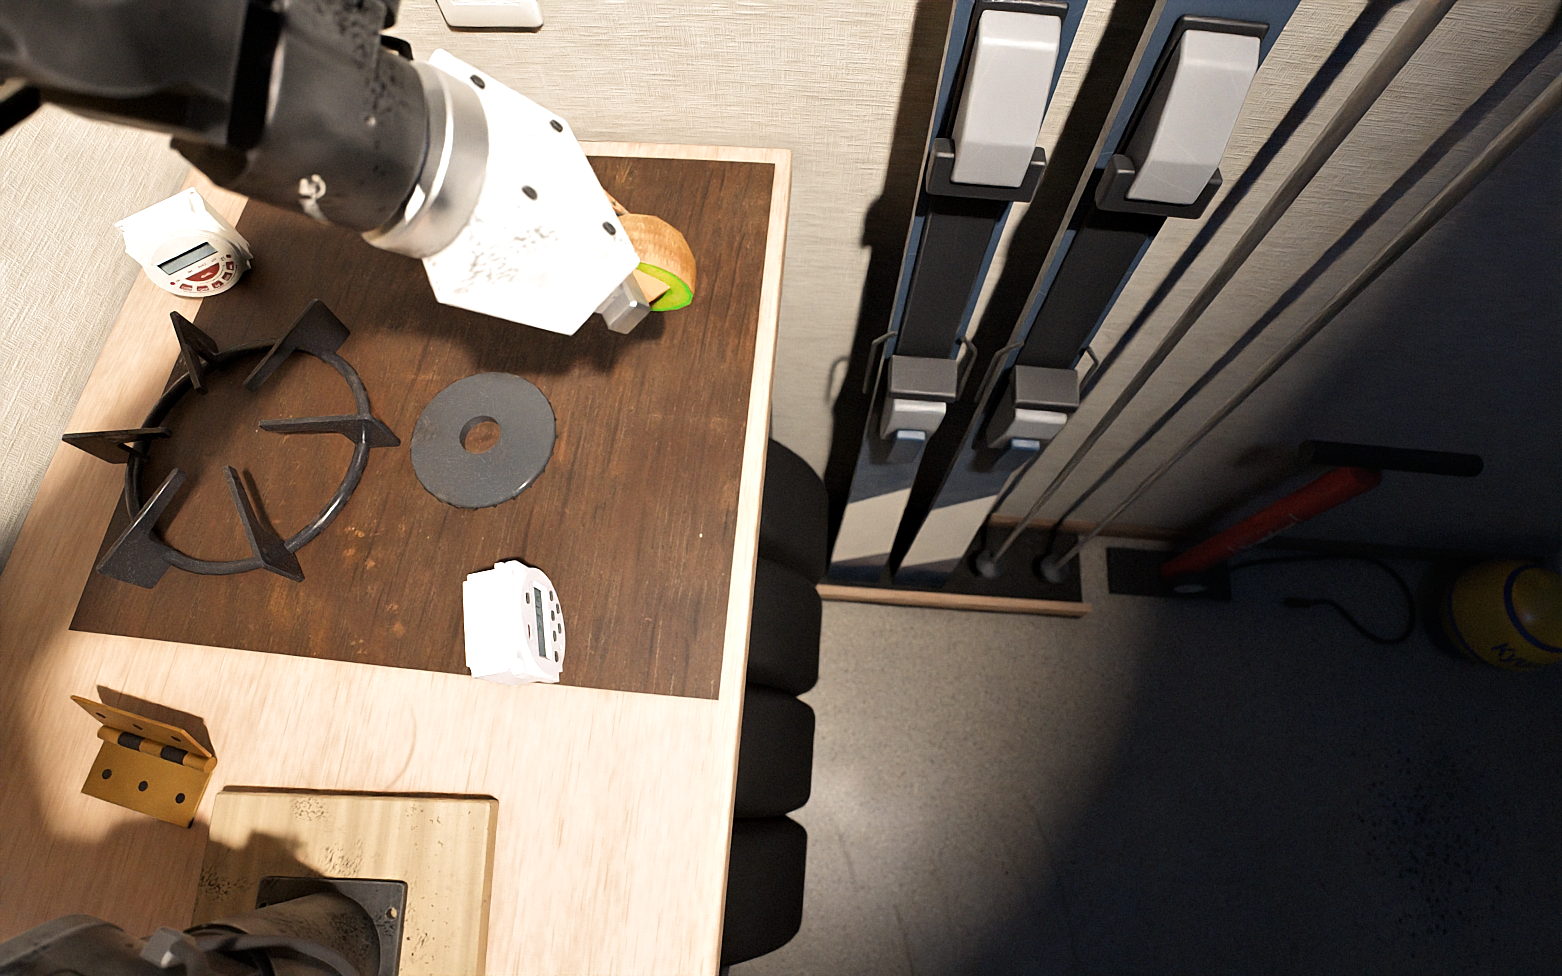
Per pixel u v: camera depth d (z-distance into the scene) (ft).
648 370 1.524
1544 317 2.085
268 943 0.866
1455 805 3.763
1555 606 3.439
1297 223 1.855
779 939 2.462
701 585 1.364
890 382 2.098
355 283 1.612
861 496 3.112
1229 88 1.229
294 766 1.258
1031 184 1.436
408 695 1.304
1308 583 4.220
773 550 2.831
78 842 1.207
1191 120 1.273
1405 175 1.662
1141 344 2.466
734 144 1.804
